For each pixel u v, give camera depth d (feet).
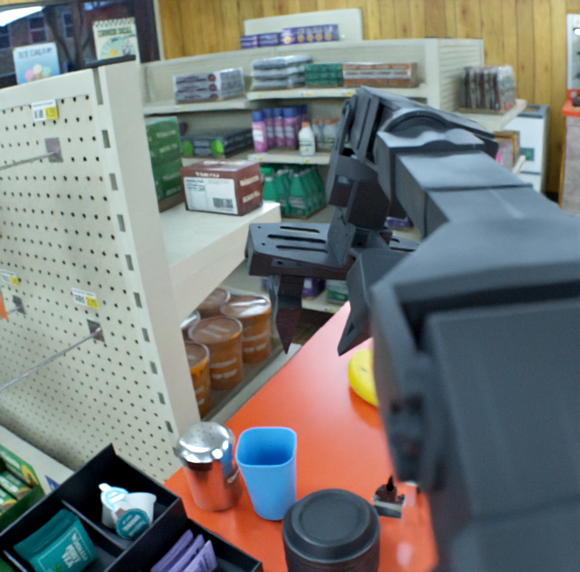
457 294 0.370
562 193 11.845
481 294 0.370
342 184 1.168
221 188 2.853
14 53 12.897
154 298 2.187
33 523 1.538
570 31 11.744
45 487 3.250
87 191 2.130
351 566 1.525
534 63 12.666
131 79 1.866
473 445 0.244
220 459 1.892
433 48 5.967
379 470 2.141
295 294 1.352
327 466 2.196
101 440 3.038
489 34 12.953
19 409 3.596
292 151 8.346
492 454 0.239
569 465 0.230
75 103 1.956
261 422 2.500
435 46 5.943
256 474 1.806
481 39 8.067
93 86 1.809
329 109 8.595
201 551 1.655
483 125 6.129
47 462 3.479
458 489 0.249
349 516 1.630
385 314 0.343
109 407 2.787
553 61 12.366
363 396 2.518
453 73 6.825
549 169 13.698
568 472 0.227
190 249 2.493
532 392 0.259
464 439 0.246
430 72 6.124
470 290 0.369
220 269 2.662
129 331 2.374
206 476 1.912
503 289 0.369
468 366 0.273
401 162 0.721
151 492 1.820
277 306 1.336
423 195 0.598
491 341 0.282
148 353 2.294
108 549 1.599
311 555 1.534
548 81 12.678
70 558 1.487
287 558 1.640
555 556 0.190
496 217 0.509
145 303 2.155
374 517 1.649
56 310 2.664
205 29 17.414
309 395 2.659
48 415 3.322
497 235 0.423
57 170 2.184
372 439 2.320
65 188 2.203
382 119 0.993
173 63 9.764
